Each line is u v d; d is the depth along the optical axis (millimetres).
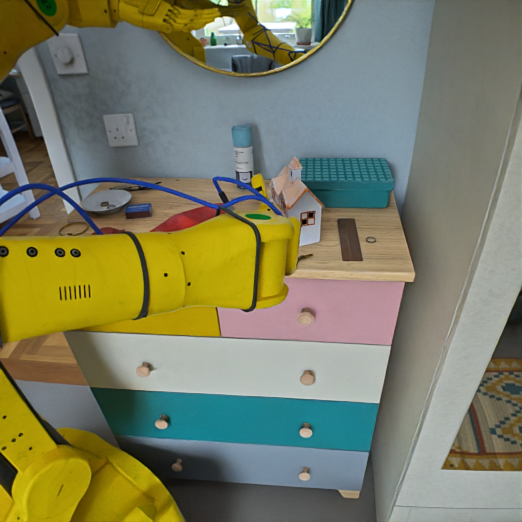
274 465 1259
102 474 1145
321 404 1049
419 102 971
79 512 1056
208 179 1111
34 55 938
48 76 980
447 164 740
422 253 896
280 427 1128
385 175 943
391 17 857
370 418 1070
